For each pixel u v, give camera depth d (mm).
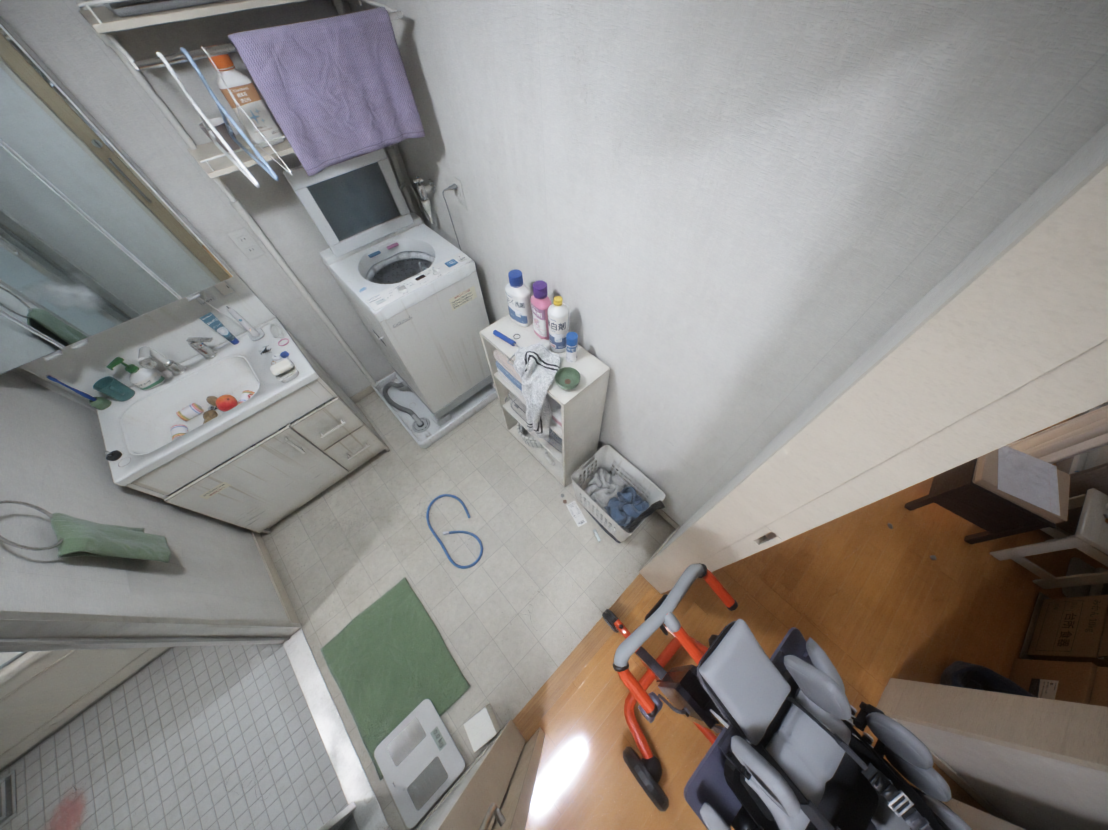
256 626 1425
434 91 1213
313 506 1991
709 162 704
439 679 1541
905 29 445
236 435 1458
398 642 1615
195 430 1363
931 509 1904
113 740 1462
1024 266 286
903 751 642
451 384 2060
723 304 871
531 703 1497
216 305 1521
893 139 507
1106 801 902
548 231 1205
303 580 1781
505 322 1540
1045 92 402
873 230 582
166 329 1456
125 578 1100
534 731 1447
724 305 871
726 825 619
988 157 456
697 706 993
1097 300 270
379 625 1657
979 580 1713
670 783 1356
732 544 910
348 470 2073
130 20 866
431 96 1242
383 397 2311
